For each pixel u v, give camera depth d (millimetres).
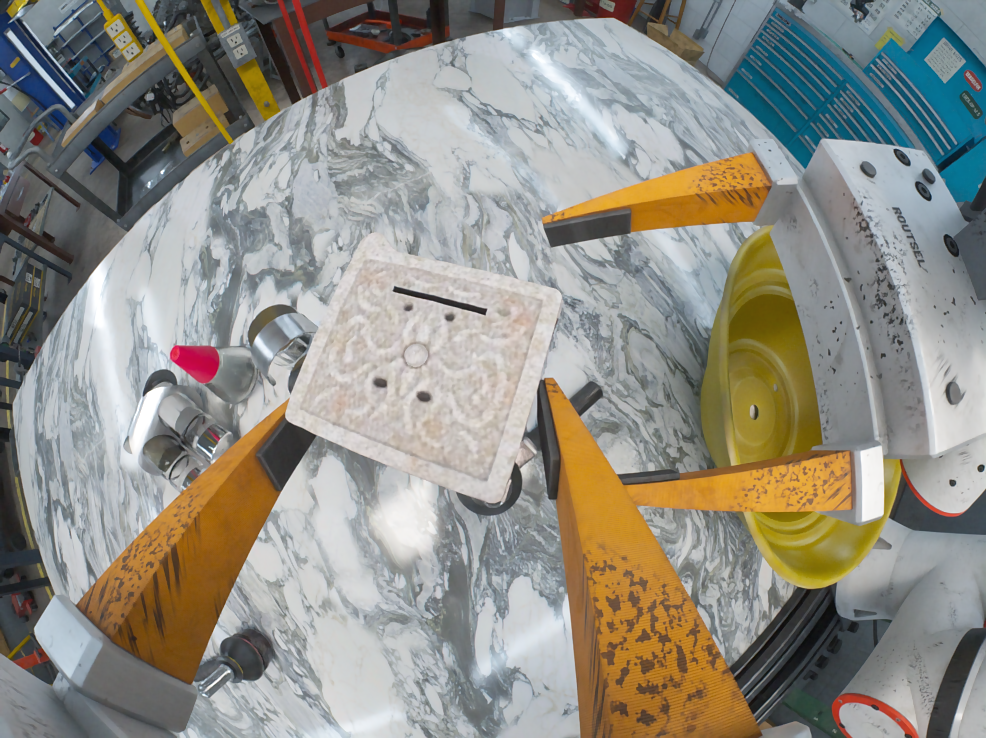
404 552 264
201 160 726
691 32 1736
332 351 85
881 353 54
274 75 1526
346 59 1593
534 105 389
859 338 61
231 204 337
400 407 80
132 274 311
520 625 252
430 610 252
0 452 778
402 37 1342
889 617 132
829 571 149
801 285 94
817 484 60
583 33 469
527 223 339
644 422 297
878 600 152
